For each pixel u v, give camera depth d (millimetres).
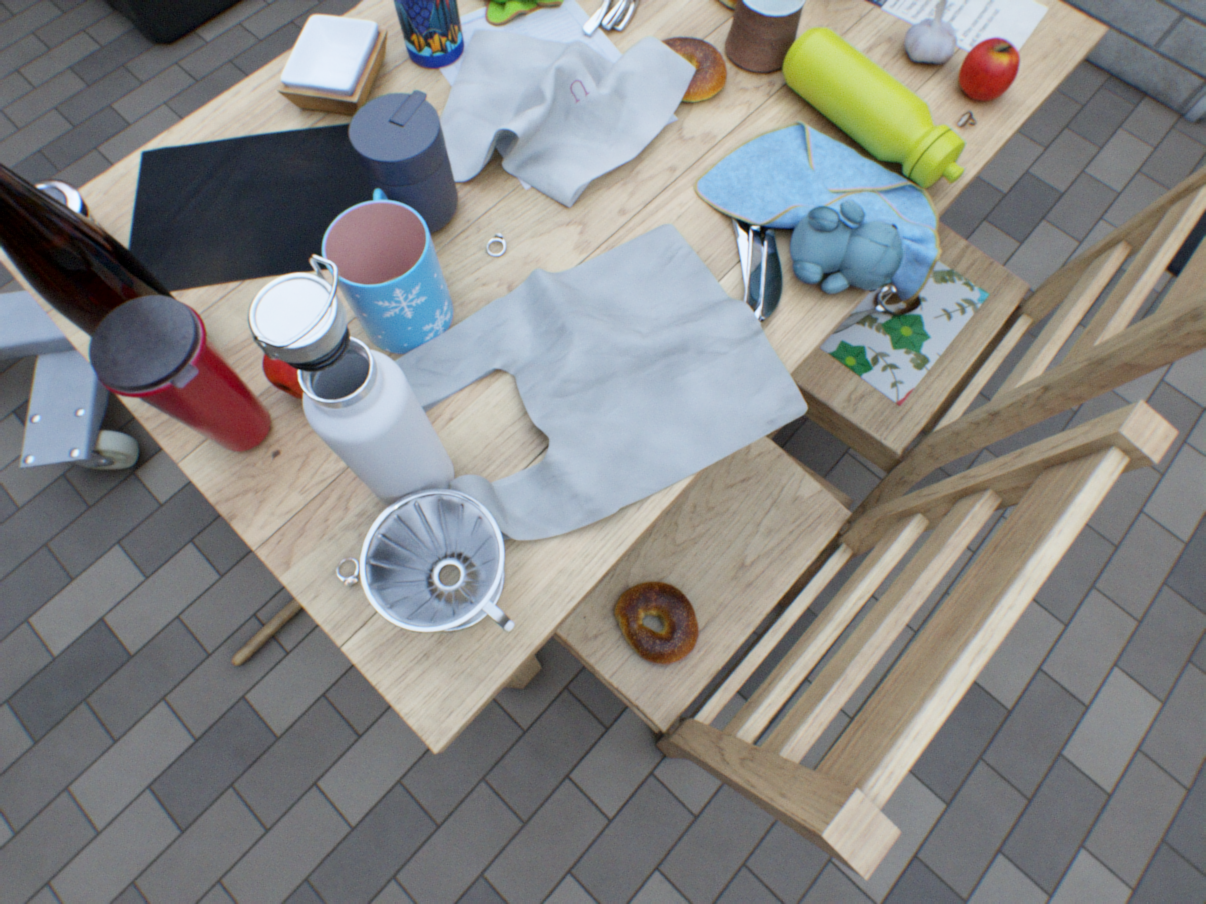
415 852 1170
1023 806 1199
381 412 466
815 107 821
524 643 606
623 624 858
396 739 1236
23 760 1217
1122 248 882
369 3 908
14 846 1166
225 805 1194
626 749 1232
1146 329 585
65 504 1395
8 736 1232
